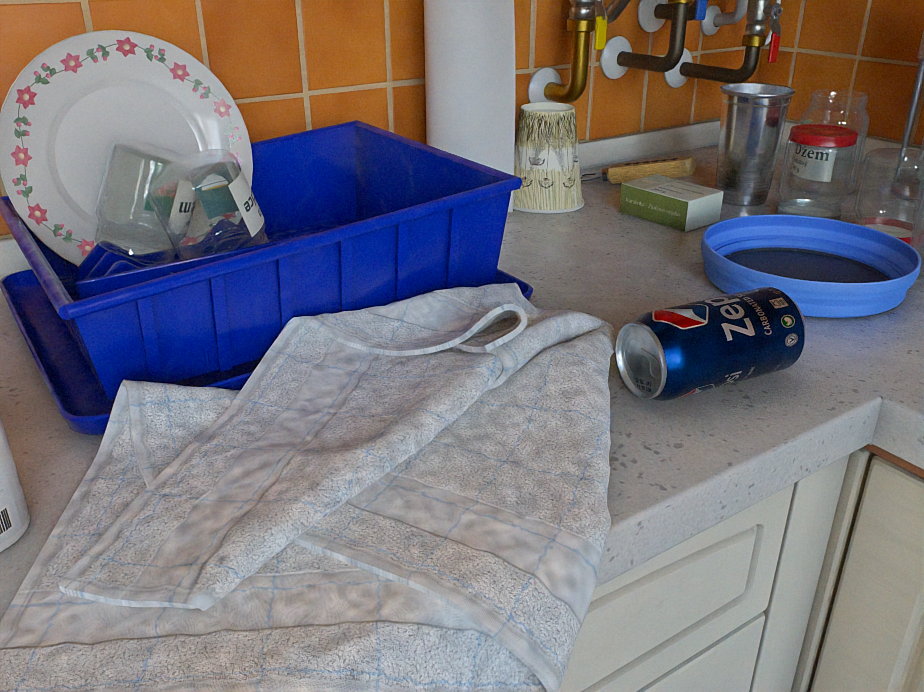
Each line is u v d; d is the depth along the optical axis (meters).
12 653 0.349
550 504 0.432
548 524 0.418
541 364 0.527
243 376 0.541
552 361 0.525
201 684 0.335
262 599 0.378
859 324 0.653
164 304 0.513
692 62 1.152
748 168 0.915
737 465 0.480
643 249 0.810
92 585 0.381
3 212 0.637
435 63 0.852
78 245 0.659
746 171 0.917
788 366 0.565
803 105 1.194
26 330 0.605
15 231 0.596
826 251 0.787
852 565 0.629
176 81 0.688
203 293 0.525
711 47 1.168
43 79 0.628
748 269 0.670
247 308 0.549
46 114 0.637
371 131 0.795
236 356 0.564
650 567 0.502
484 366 0.521
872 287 0.643
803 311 0.662
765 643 0.642
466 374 0.517
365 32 0.872
